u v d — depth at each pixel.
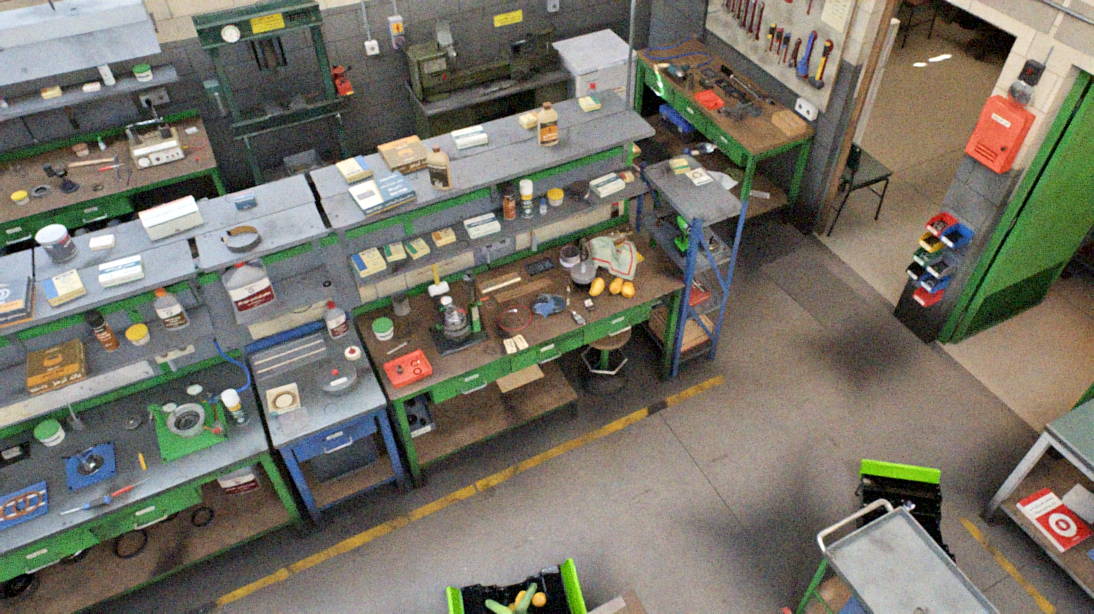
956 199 4.540
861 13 4.719
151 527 3.998
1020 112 3.943
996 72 7.669
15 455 3.533
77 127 5.159
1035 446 3.763
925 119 7.078
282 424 3.648
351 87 5.517
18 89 4.922
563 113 4.149
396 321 4.127
